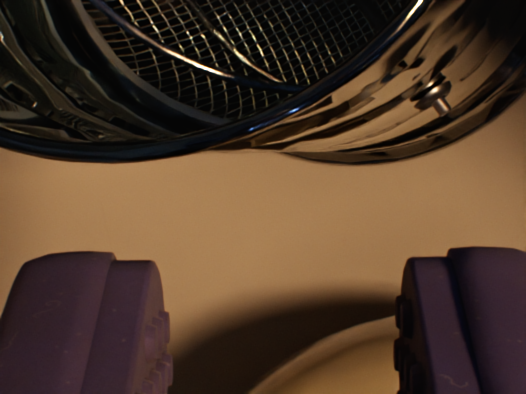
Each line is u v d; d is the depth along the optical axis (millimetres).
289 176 323
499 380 82
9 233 349
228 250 329
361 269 318
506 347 85
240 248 328
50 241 345
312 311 322
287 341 325
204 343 332
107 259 97
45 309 90
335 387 254
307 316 323
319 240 321
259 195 326
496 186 307
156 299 99
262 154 325
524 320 88
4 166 349
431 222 312
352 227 318
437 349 86
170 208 334
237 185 328
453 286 93
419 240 313
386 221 316
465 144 309
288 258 324
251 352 328
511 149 305
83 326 88
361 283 318
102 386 83
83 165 341
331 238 320
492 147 307
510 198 306
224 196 329
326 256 321
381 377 251
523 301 90
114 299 93
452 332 88
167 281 335
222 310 330
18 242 348
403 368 97
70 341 87
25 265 98
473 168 308
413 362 92
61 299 91
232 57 327
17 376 84
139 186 336
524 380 82
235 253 328
